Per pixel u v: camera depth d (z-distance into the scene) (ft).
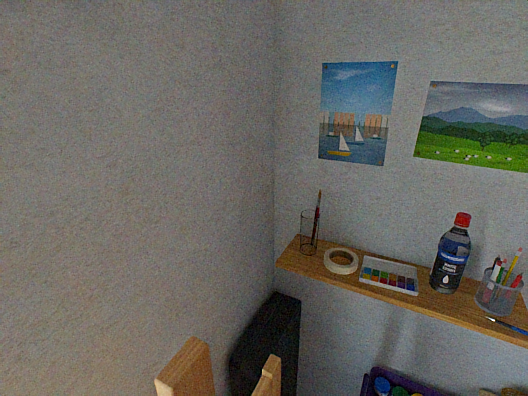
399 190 2.998
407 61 2.547
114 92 1.574
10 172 1.228
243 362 3.195
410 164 2.854
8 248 1.273
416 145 2.759
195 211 2.394
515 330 2.409
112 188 1.673
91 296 1.679
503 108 2.355
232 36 2.393
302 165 3.420
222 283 3.004
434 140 2.672
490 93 2.358
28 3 1.179
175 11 1.833
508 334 2.391
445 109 2.542
